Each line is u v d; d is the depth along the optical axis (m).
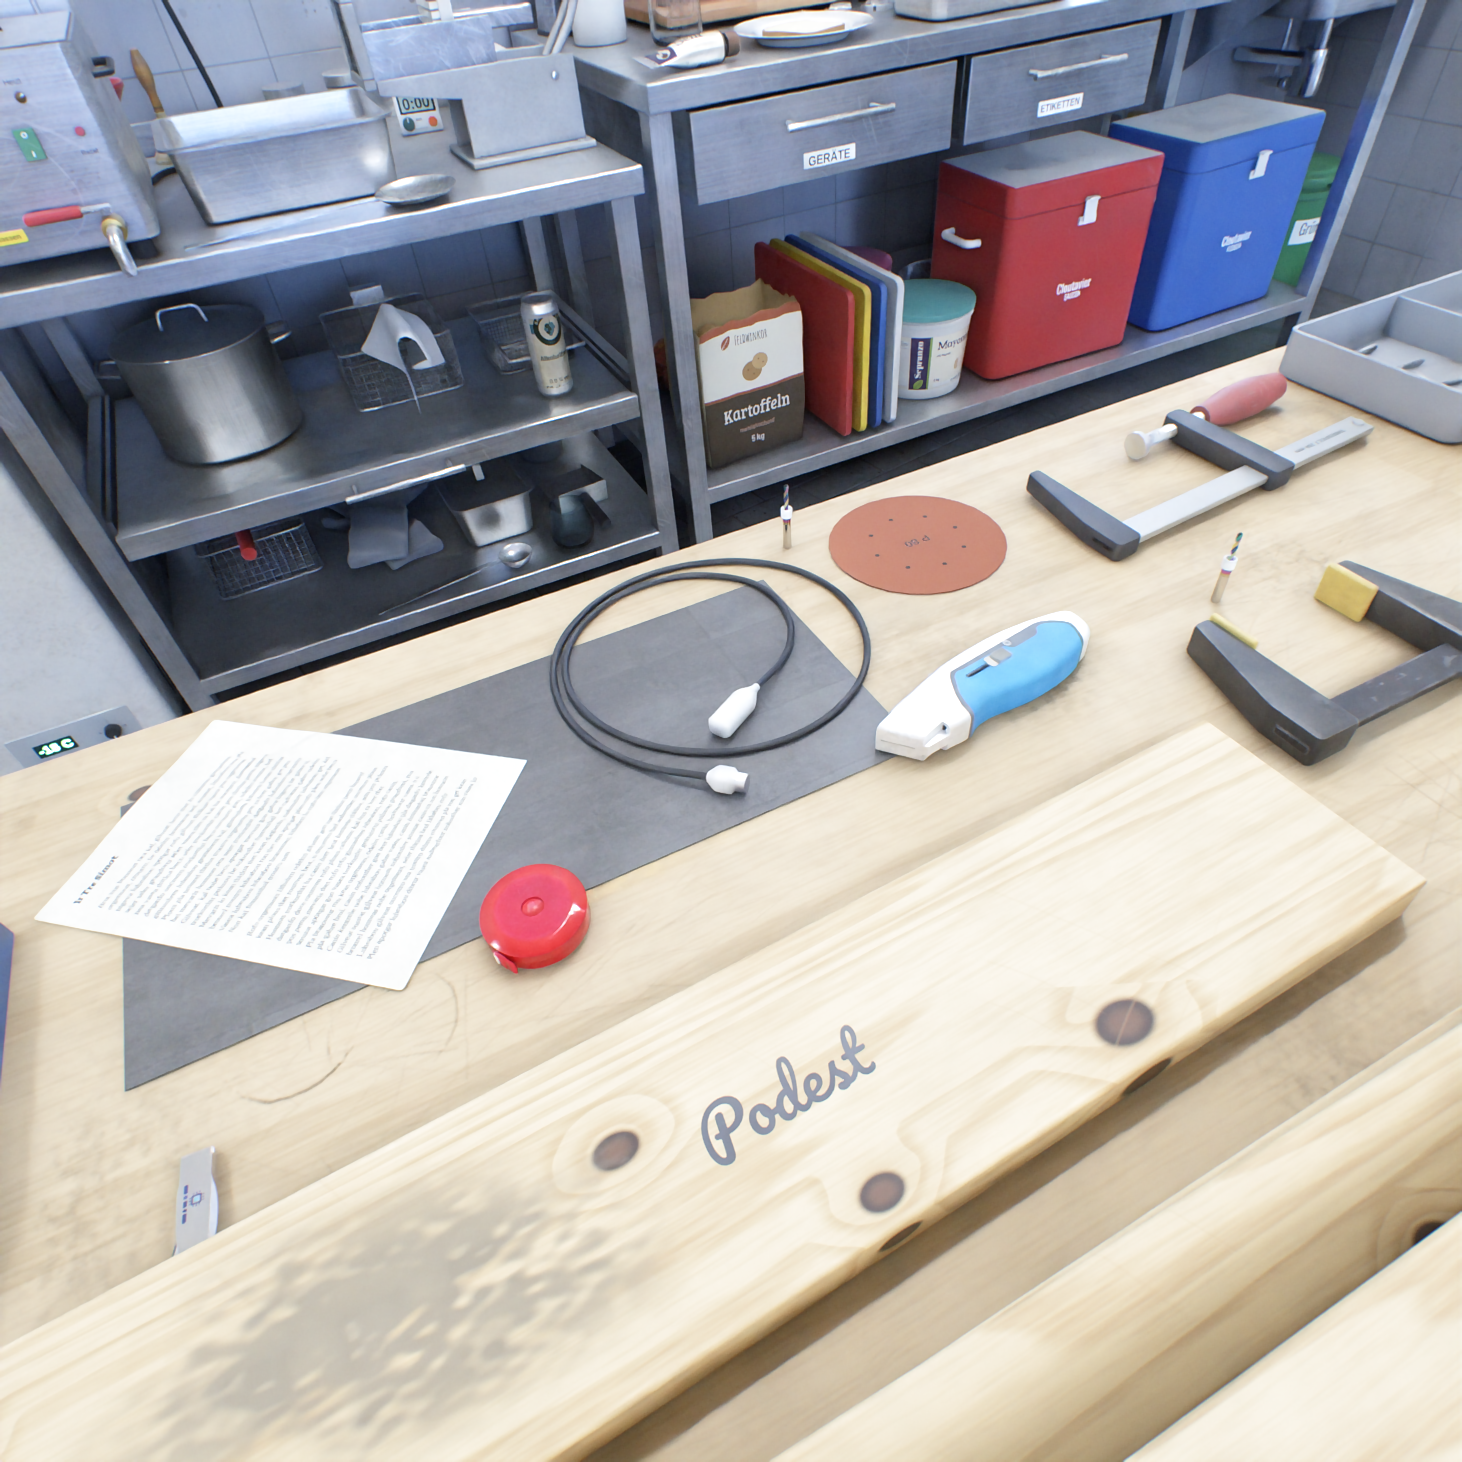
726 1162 0.336
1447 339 0.784
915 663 0.564
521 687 0.571
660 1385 0.291
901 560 0.639
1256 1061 0.376
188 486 1.547
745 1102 0.351
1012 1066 0.354
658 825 0.485
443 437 1.613
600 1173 0.336
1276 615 0.573
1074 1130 0.362
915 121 1.593
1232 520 0.648
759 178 1.532
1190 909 0.398
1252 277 2.310
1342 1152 0.299
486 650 0.602
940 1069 0.355
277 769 0.533
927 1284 0.328
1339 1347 0.241
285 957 0.442
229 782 0.529
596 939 0.439
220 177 1.309
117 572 1.481
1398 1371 0.237
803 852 0.467
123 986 0.437
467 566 1.860
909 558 0.640
